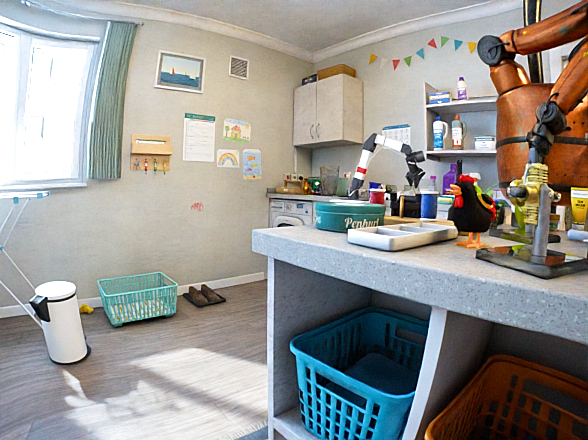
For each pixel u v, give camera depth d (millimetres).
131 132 2259
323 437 457
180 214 2612
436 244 398
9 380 1074
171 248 2583
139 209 2372
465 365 379
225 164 2850
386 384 518
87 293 2116
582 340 163
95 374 1284
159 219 2492
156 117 2379
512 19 1678
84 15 1789
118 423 973
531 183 263
